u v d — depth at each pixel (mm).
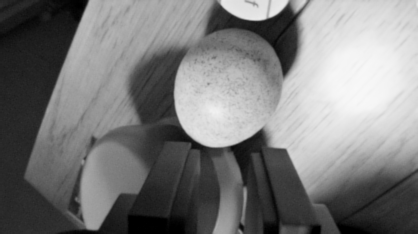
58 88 379
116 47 325
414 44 230
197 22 284
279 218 58
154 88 330
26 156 1114
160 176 71
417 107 247
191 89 239
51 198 487
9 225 985
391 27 231
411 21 224
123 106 354
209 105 236
